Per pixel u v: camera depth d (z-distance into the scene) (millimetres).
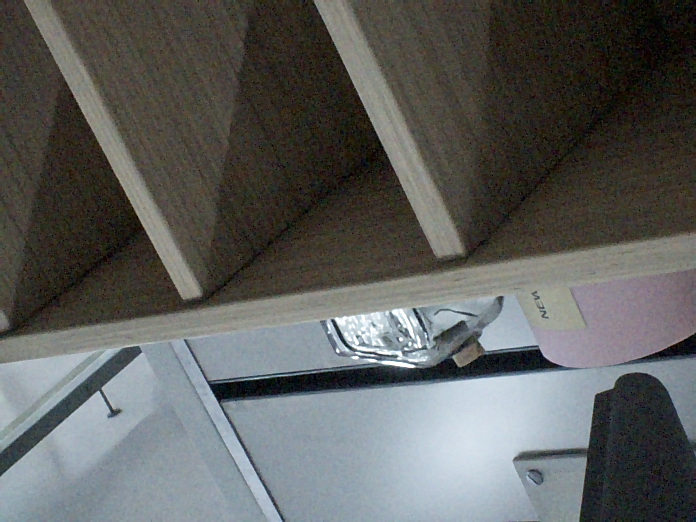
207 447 882
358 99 611
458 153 463
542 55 503
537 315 513
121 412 4875
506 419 738
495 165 476
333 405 803
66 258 640
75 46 509
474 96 473
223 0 562
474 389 739
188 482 4144
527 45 498
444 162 458
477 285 458
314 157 588
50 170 640
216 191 548
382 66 442
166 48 539
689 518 59
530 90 496
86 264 648
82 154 653
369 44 439
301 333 787
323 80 597
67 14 508
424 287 471
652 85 535
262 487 872
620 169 472
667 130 485
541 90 500
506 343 711
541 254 439
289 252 547
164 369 865
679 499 61
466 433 758
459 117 466
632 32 548
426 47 458
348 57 445
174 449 4400
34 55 640
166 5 541
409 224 515
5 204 621
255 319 522
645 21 555
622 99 535
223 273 546
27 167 631
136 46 529
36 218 631
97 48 516
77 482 4501
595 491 65
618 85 536
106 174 662
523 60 495
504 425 741
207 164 547
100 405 5023
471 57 474
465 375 738
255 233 560
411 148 450
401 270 478
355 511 840
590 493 65
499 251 455
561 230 448
